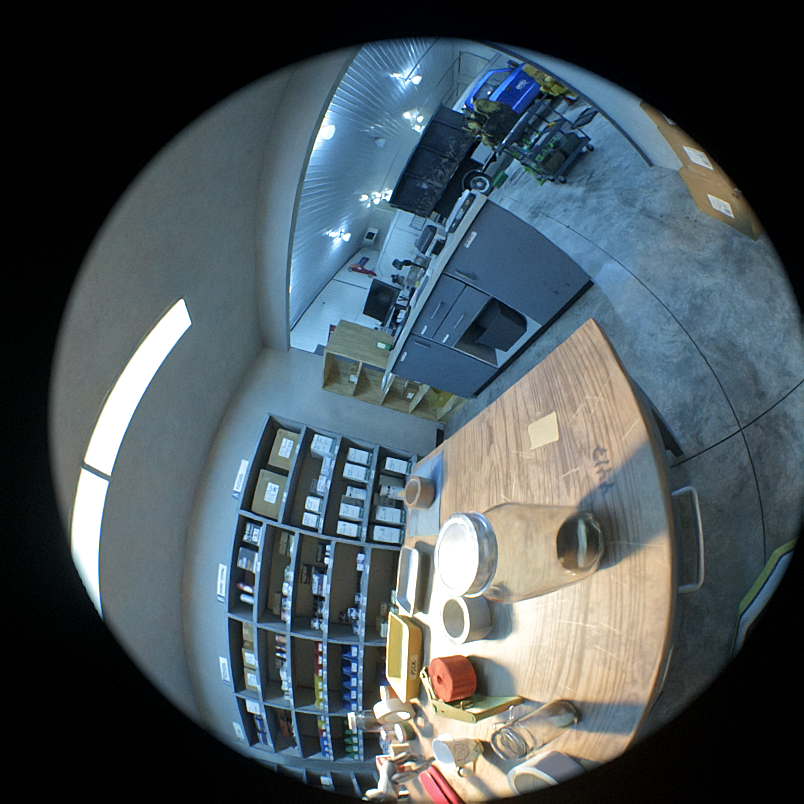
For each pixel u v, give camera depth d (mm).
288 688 689
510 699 152
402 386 3040
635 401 200
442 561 175
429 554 571
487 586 134
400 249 10670
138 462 628
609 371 243
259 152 495
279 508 1556
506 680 188
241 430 1940
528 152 1179
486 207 855
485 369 2007
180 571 931
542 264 1104
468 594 138
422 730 219
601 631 132
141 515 597
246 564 1175
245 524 1348
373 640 1295
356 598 1437
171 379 918
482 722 150
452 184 4424
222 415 1851
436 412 3084
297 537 1446
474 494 472
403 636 527
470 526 155
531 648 195
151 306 508
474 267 1205
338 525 1666
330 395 2605
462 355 1886
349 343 2143
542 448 334
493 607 299
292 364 2542
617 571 157
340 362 2795
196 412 1344
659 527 134
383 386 2716
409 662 383
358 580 1737
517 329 1676
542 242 977
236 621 945
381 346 2170
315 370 2654
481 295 1379
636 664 69
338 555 1860
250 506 1547
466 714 129
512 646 223
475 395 2462
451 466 608
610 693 64
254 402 2130
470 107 1822
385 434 2698
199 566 1119
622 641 103
